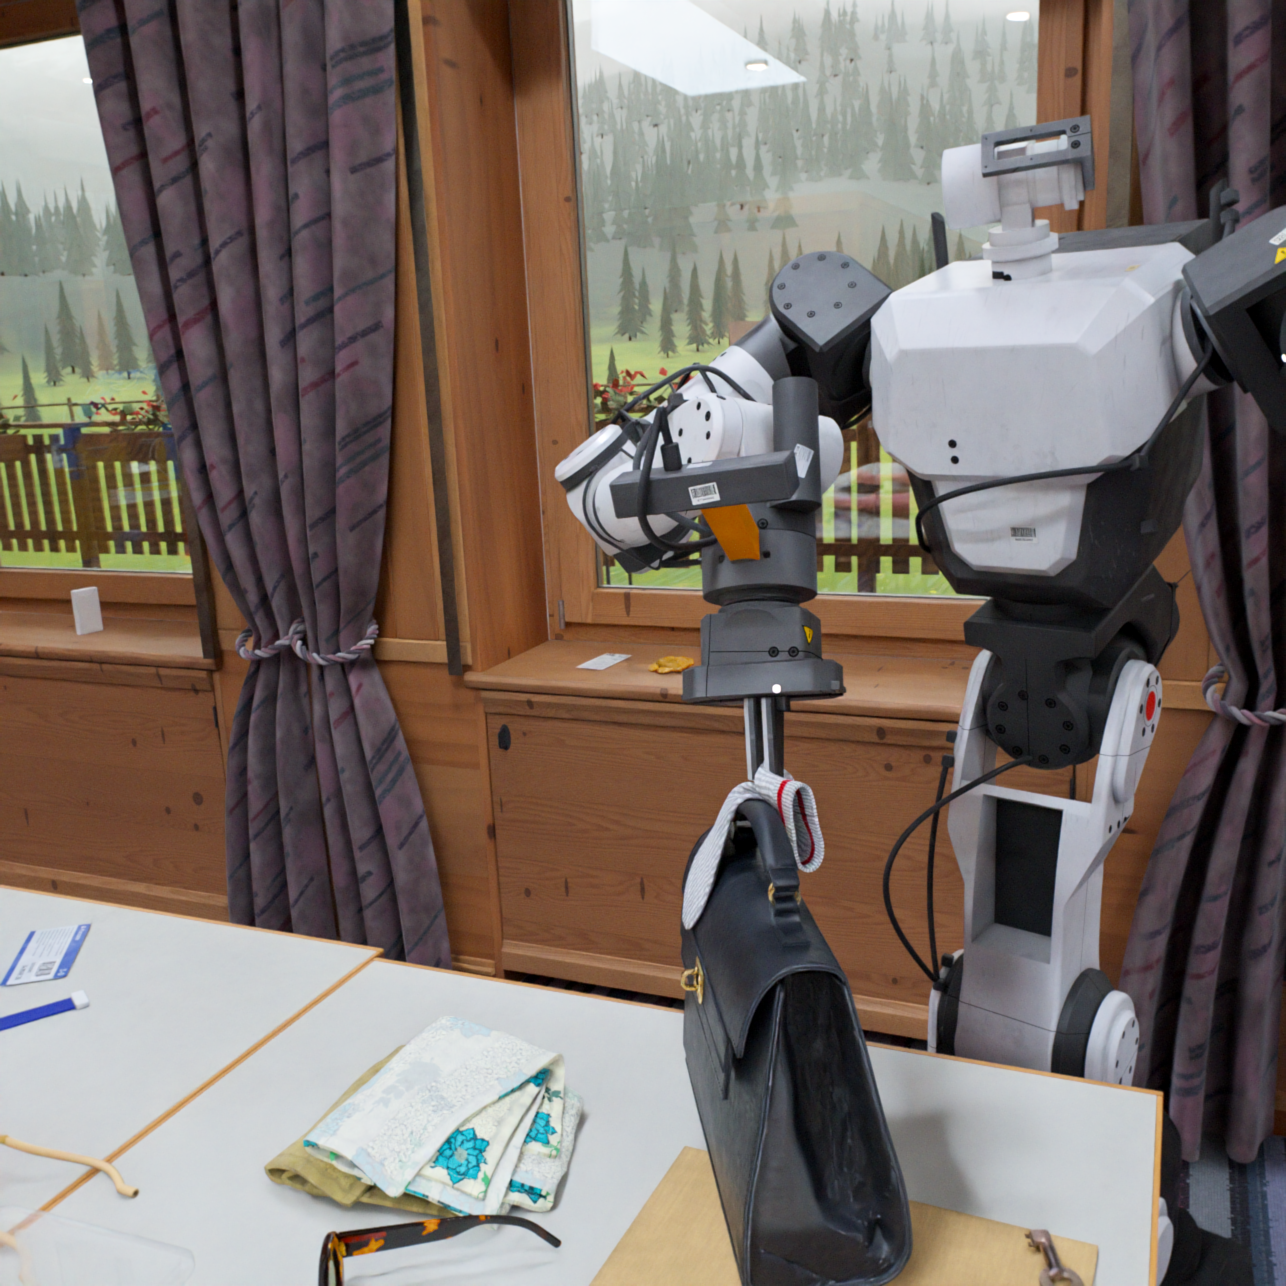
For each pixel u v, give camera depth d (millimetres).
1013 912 1304
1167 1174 1556
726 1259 826
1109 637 1189
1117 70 1823
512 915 2642
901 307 1119
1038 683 1211
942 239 1245
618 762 2458
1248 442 1740
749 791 939
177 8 2268
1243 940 1986
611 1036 1112
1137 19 1757
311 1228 880
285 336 2355
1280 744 1869
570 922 2589
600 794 2491
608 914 2548
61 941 1343
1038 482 1088
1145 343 1005
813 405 923
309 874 2675
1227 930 2008
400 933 2628
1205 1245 1627
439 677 2575
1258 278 945
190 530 2687
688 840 2438
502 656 2611
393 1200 884
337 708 2500
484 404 2495
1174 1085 2026
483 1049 977
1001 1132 952
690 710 2355
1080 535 1099
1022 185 1043
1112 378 1011
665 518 1075
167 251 2370
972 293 1081
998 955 1261
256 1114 1018
